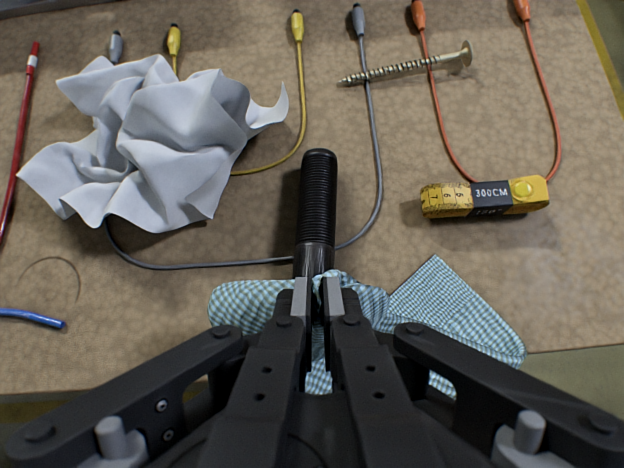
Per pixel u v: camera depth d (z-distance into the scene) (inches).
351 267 11.46
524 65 13.17
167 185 10.42
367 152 12.51
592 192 11.73
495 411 3.26
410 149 12.46
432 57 12.89
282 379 3.15
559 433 2.82
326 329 4.81
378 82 13.26
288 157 12.53
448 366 3.61
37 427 2.82
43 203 12.62
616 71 52.81
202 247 11.88
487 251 11.38
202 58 13.96
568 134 12.33
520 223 11.57
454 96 12.95
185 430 3.73
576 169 11.97
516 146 12.30
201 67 13.85
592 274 11.02
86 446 2.90
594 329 10.58
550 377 42.02
